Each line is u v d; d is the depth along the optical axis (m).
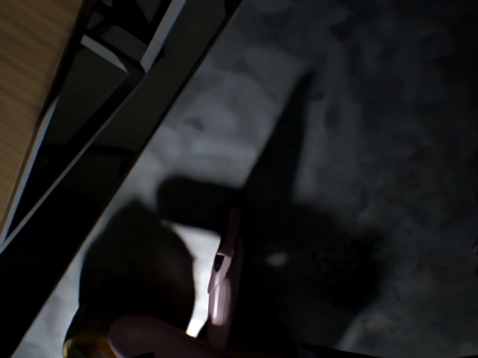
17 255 1.776
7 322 2.093
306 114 0.219
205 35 1.116
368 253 0.261
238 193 0.254
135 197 0.271
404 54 0.193
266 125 0.226
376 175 0.231
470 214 0.233
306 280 0.284
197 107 0.228
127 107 1.280
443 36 0.186
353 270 0.271
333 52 0.199
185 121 0.234
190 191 0.260
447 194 0.229
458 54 0.189
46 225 1.607
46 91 0.414
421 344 0.298
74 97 1.294
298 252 0.271
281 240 0.268
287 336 0.320
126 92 0.972
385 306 0.284
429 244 0.249
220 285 0.246
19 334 2.135
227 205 0.261
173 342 0.277
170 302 0.323
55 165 0.753
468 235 0.241
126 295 0.328
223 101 0.223
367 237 0.255
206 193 0.259
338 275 0.276
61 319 0.365
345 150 0.226
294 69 0.207
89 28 1.162
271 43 0.202
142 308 0.324
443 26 0.183
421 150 0.218
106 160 1.406
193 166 0.250
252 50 0.206
